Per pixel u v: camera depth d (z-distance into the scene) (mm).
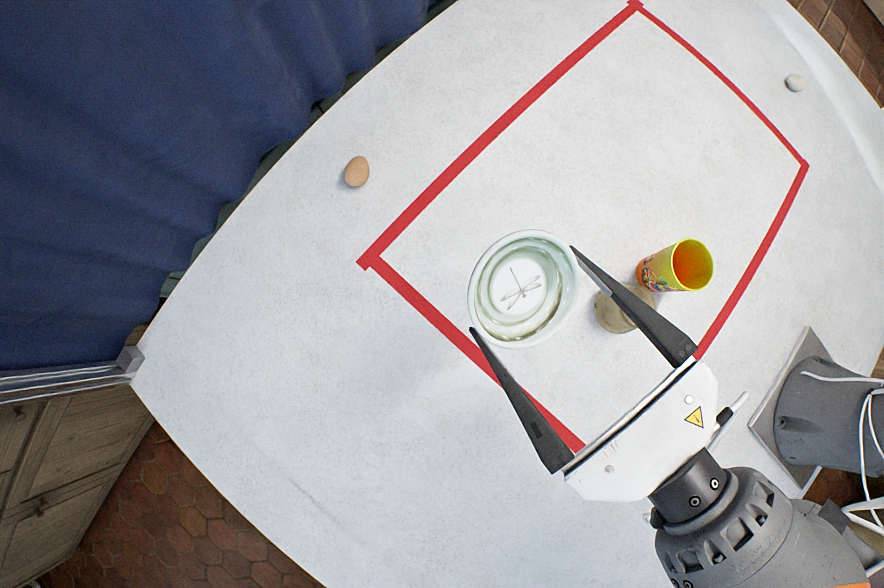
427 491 588
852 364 596
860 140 631
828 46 649
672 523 205
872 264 610
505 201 617
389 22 584
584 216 615
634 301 256
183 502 1333
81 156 303
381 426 595
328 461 591
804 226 615
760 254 611
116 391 926
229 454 591
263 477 588
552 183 619
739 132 627
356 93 631
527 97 629
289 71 515
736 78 636
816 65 644
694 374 223
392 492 587
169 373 600
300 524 583
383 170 621
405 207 617
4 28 147
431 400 597
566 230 614
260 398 597
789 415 543
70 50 215
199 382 599
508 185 619
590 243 612
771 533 154
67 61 219
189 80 380
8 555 715
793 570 139
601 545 579
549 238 267
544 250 282
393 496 587
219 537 1324
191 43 337
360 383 599
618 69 634
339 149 624
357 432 594
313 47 496
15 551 750
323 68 552
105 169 344
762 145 626
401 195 618
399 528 583
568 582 574
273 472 589
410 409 596
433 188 618
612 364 600
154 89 335
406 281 609
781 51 644
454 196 618
